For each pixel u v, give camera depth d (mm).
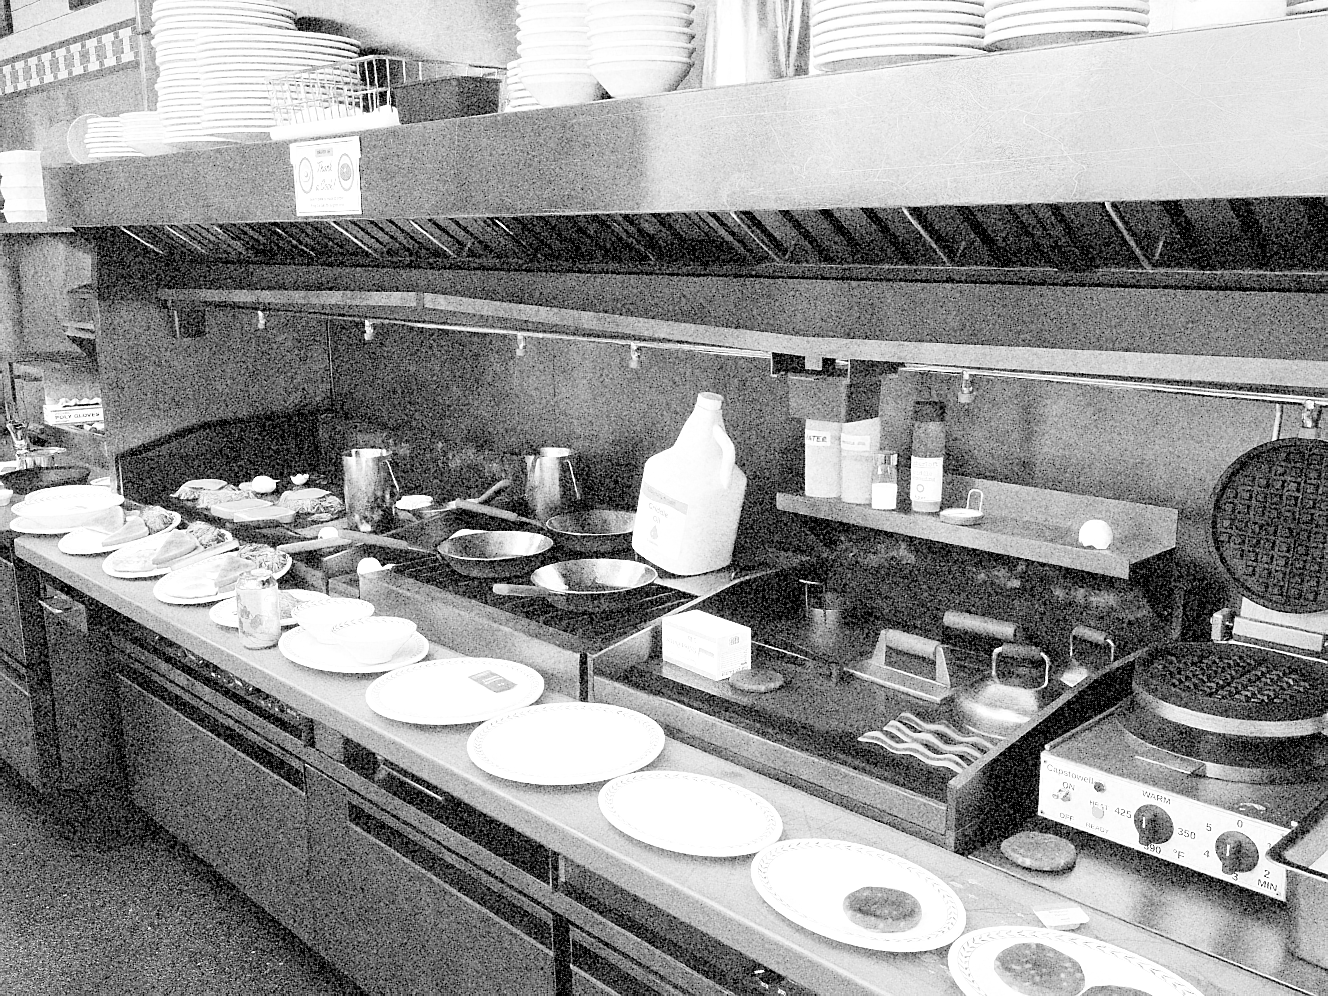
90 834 3297
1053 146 1080
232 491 3118
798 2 1444
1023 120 1096
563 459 2559
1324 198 1080
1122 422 1803
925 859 1364
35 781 3126
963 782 1379
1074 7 1079
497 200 1658
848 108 1228
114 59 4180
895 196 1205
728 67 1375
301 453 3366
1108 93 1038
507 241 2000
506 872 1951
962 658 1849
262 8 2278
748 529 2377
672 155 1412
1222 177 982
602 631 1943
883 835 1419
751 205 1338
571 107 1523
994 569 1902
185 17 2251
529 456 2562
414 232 2154
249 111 2100
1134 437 1793
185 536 2566
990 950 1164
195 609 2302
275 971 2717
